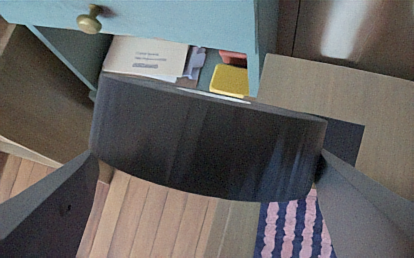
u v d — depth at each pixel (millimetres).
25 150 1126
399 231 75
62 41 663
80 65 742
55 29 633
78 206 109
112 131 102
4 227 76
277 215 297
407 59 737
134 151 96
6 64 594
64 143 832
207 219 1034
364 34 707
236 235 301
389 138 306
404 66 766
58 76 756
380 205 85
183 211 1052
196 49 790
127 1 400
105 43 823
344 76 331
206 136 91
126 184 1106
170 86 131
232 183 93
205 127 91
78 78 835
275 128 94
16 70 624
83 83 861
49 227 92
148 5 398
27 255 81
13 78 620
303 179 106
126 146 98
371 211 86
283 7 705
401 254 74
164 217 1055
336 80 331
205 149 91
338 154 177
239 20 381
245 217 305
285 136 96
